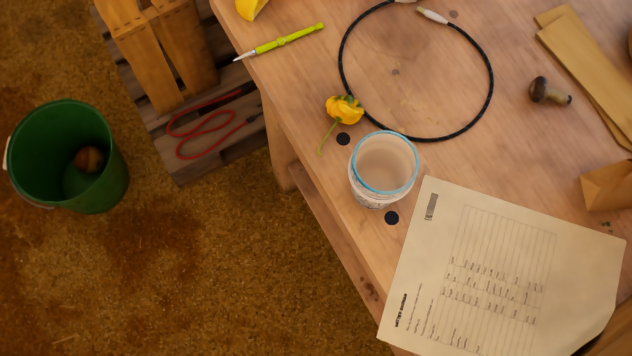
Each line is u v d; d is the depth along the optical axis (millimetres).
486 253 672
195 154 1456
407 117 724
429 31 764
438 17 760
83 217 1542
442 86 739
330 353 1454
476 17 774
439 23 768
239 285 1500
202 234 1538
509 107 733
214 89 1513
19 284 1479
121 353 1436
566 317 651
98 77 1673
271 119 1118
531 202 694
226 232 1542
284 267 1518
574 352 593
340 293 1502
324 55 747
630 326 570
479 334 643
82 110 1397
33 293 1473
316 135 712
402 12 772
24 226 1528
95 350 1435
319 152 702
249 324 1470
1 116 1626
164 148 1458
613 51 766
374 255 668
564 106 736
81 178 1573
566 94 723
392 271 663
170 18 1151
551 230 683
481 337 642
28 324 1448
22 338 1436
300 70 739
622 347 508
